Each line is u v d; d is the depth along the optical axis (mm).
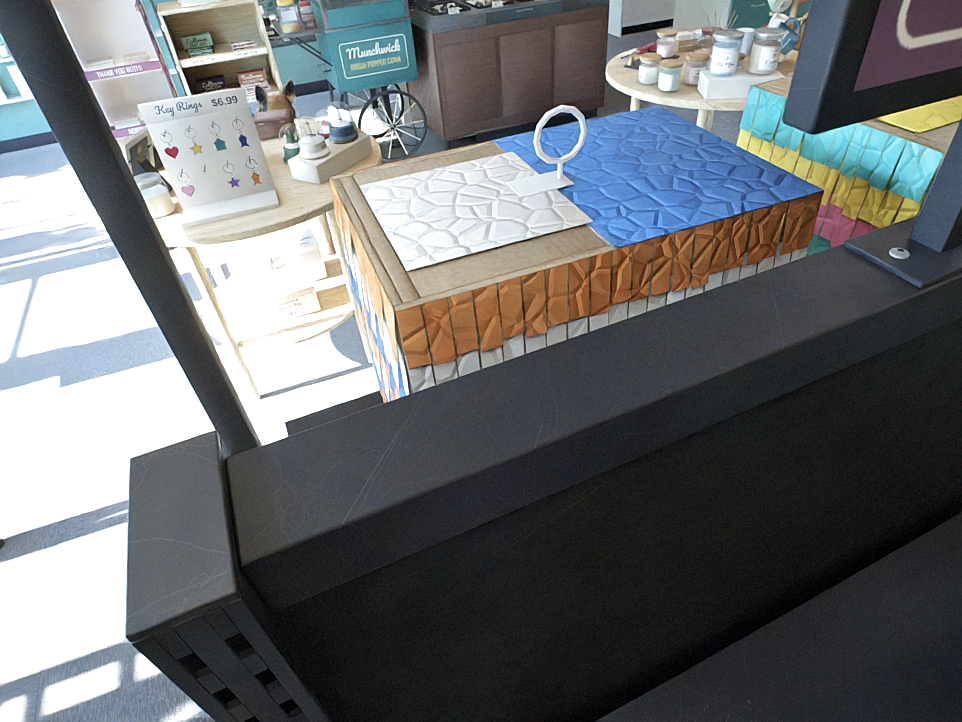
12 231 3353
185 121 1552
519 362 224
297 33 3177
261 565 169
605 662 396
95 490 1908
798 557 442
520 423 201
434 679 300
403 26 3357
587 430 198
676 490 289
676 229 321
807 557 453
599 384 213
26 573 1692
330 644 240
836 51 168
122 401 2221
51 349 2491
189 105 1533
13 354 2480
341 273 2327
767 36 2030
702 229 326
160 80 3351
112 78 3251
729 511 333
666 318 239
